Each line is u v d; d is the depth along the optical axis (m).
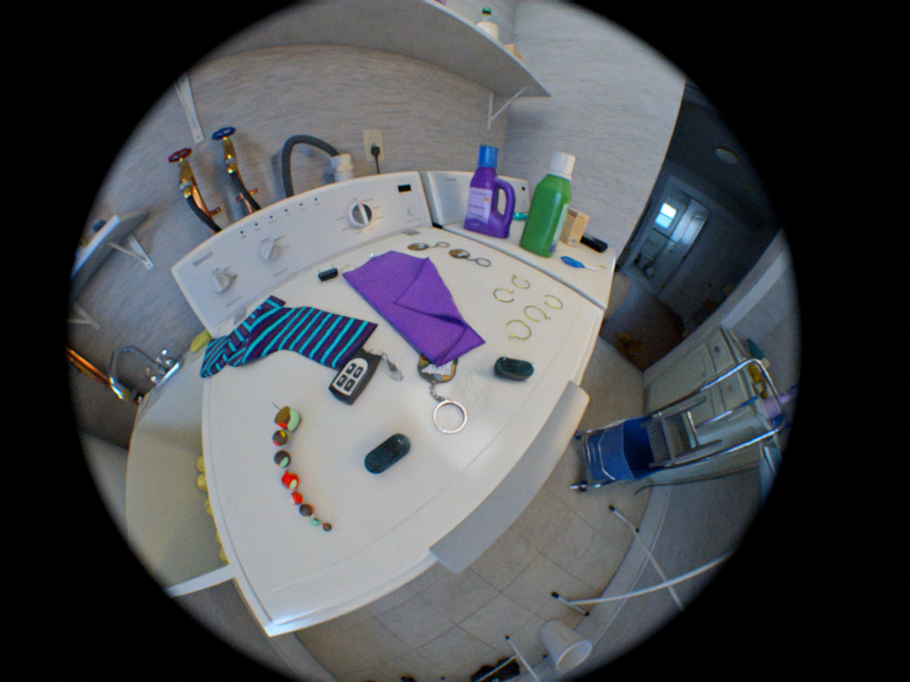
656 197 1.181
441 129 0.444
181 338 0.268
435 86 0.283
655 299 2.000
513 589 0.364
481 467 0.124
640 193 0.340
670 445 0.320
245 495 0.085
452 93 0.326
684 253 1.259
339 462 0.123
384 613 0.287
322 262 0.357
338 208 0.323
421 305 0.237
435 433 0.142
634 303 1.822
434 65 0.206
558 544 0.490
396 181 0.371
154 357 0.189
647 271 2.840
